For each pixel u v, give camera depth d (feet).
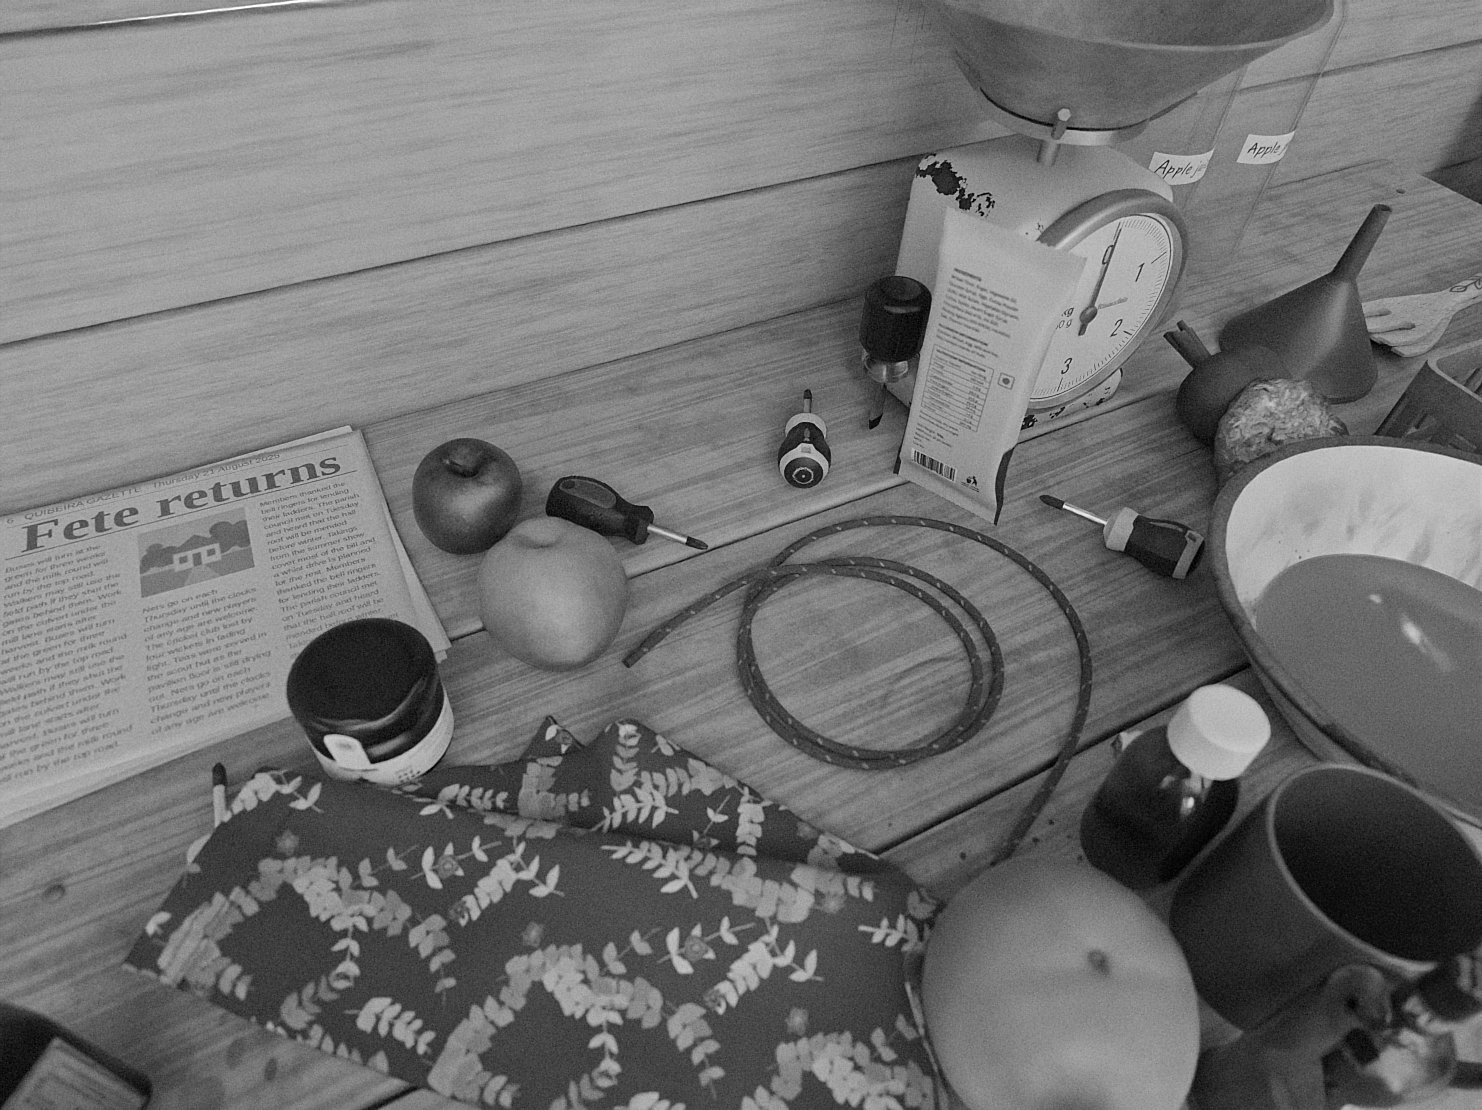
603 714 1.596
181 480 1.896
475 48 1.672
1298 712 1.400
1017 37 1.448
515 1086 1.205
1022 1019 1.029
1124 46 1.376
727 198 2.136
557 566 1.478
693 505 1.945
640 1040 1.246
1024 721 1.624
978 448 1.787
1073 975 1.042
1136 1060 1.008
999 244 1.555
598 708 1.603
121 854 1.395
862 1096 1.214
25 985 1.268
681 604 1.766
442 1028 1.244
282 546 1.788
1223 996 1.282
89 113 1.475
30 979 1.273
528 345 2.149
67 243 1.582
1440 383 1.873
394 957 1.290
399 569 1.764
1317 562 1.767
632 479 1.989
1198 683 1.702
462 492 1.696
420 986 1.272
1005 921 1.093
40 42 1.390
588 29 1.740
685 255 2.182
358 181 1.733
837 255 2.401
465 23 1.637
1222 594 1.469
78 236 1.583
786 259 2.331
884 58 2.075
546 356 2.193
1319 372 2.252
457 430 2.070
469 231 1.899
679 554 1.856
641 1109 1.194
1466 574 1.746
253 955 1.216
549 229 1.979
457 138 1.764
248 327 1.819
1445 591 1.731
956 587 1.825
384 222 1.807
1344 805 1.278
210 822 1.435
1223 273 2.673
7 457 1.774
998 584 1.836
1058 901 1.099
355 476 1.927
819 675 1.670
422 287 1.931
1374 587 1.730
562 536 1.559
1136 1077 1.007
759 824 1.429
